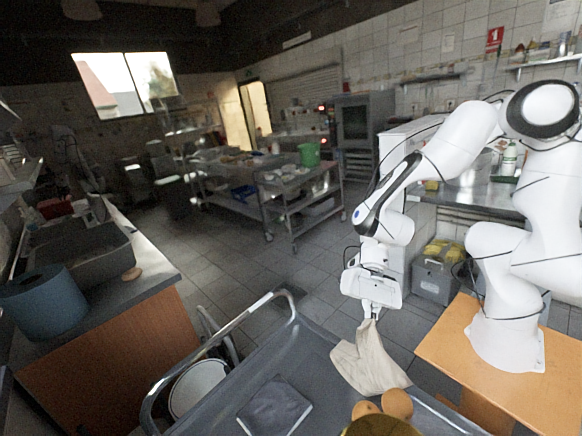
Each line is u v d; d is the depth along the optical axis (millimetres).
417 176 621
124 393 1088
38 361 871
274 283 2374
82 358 958
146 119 5564
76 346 938
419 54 3595
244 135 7278
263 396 689
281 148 5458
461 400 874
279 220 2983
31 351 855
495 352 691
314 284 2273
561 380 645
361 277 707
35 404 925
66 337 912
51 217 2252
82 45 4664
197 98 6208
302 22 4734
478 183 1531
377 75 4121
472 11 3040
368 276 712
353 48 4231
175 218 4265
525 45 2841
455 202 1392
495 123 567
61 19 4426
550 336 751
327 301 2062
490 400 632
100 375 1011
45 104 4480
